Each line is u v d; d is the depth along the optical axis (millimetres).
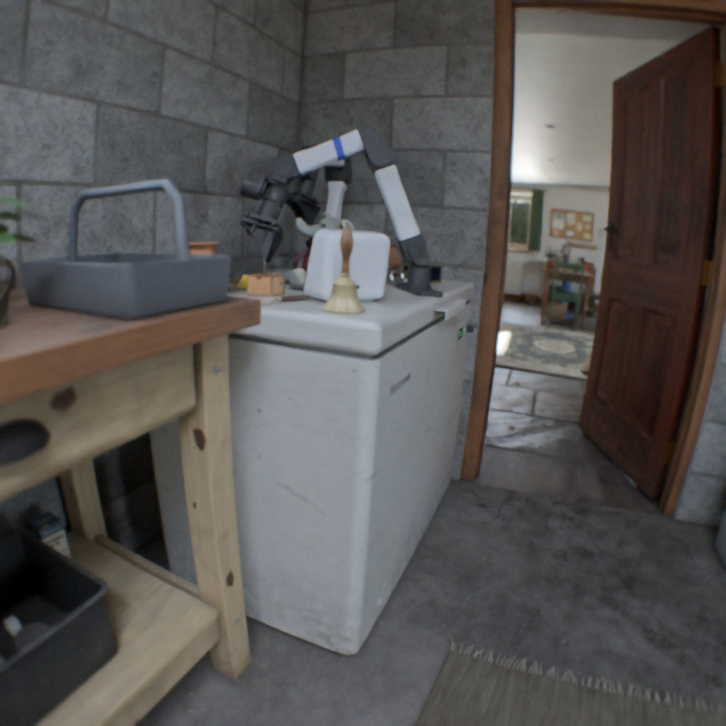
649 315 1904
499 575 1382
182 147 1323
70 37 870
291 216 1989
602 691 905
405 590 1320
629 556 1431
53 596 803
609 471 2073
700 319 1564
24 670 534
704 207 1463
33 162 885
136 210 1215
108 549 1072
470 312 1807
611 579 1323
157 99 1180
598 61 2261
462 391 1891
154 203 1273
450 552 1506
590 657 1021
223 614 897
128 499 1342
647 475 1823
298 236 2028
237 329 747
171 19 1134
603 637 1085
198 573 892
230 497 868
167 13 1113
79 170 1008
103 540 1086
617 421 2141
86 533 1067
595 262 7769
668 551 1436
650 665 964
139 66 1086
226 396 819
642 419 1919
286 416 919
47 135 899
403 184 1792
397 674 1009
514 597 1278
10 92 782
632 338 2038
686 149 1542
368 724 865
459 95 1616
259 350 910
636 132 1911
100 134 1038
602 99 2901
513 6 1490
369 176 1838
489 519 1702
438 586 1338
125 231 1194
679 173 1609
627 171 2035
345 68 1760
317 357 861
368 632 1093
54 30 826
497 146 1635
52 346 438
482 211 1698
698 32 1398
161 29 1114
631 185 2009
